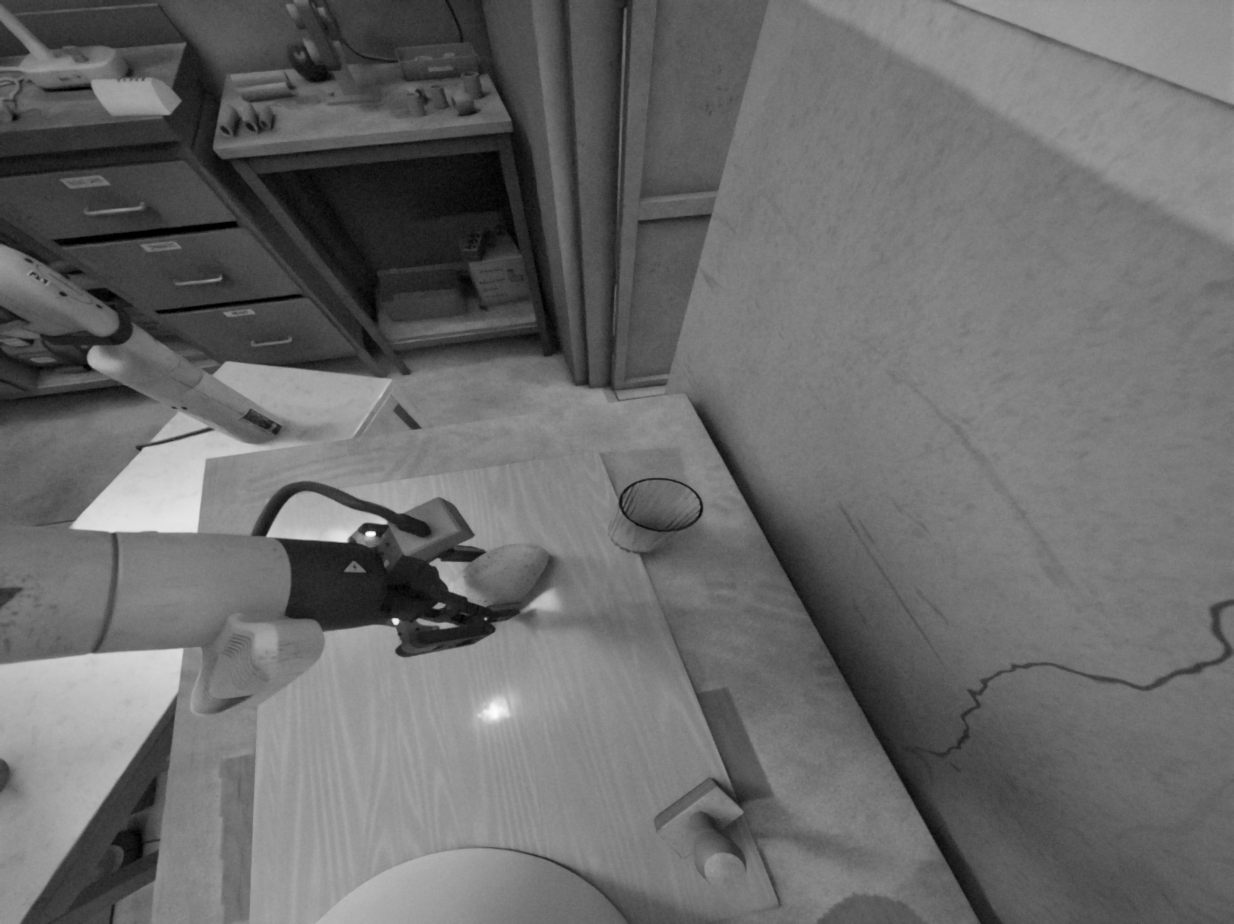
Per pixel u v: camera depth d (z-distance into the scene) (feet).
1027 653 0.628
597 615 1.116
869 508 0.855
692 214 2.951
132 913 2.950
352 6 3.032
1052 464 0.518
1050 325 0.476
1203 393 0.384
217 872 0.888
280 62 3.247
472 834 0.905
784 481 1.140
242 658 0.451
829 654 1.072
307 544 0.621
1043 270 0.467
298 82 3.147
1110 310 0.426
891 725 1.022
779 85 0.735
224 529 1.254
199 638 0.497
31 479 4.604
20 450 4.784
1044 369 0.495
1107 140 0.392
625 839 0.898
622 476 1.321
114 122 2.481
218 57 3.166
